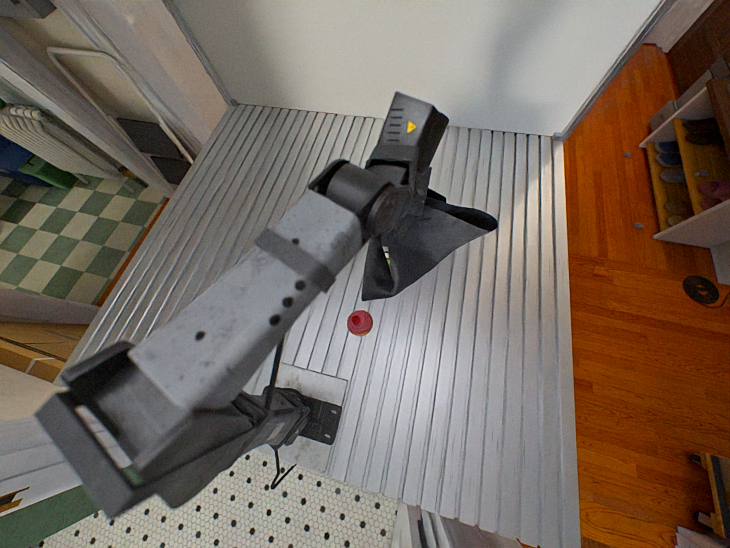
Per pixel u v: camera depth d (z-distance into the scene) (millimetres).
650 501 1126
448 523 651
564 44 581
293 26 676
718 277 1465
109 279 1750
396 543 1007
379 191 204
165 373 140
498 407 524
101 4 995
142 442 137
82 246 1873
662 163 1700
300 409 336
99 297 1703
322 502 1205
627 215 1660
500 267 639
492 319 595
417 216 528
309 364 594
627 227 1629
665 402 1261
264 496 1230
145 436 138
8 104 1544
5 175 2162
